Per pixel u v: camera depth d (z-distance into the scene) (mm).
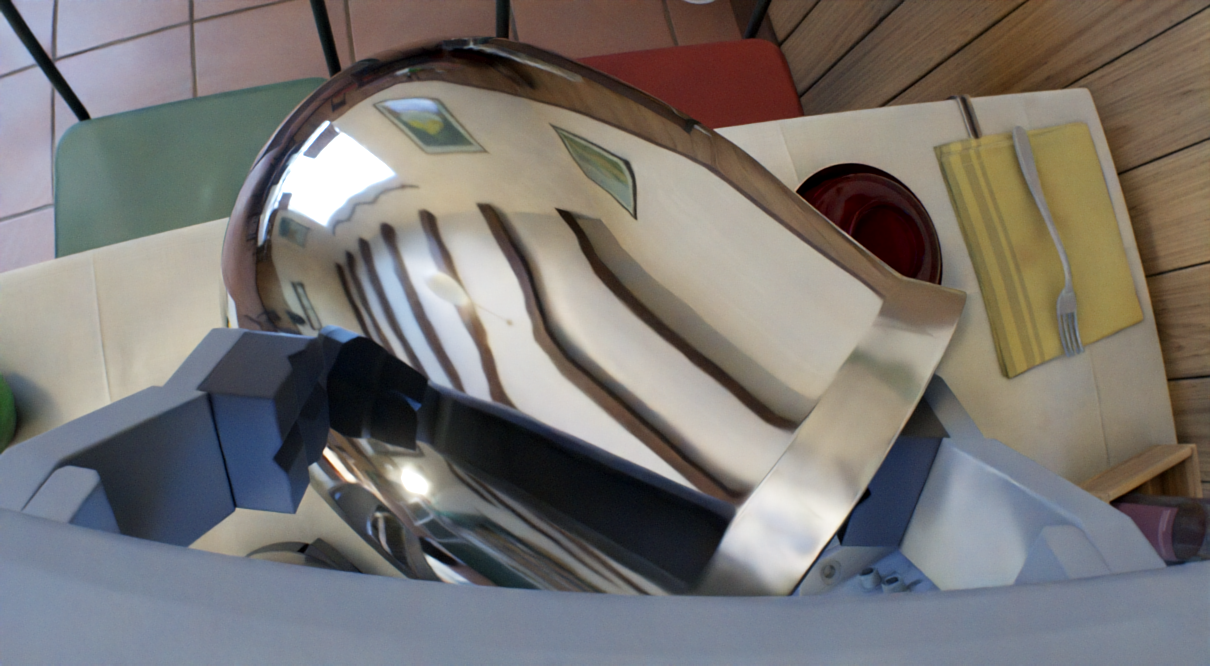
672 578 82
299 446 87
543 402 86
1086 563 59
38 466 60
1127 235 578
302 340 89
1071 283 533
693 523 81
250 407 78
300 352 87
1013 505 72
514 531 89
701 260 91
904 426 78
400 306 92
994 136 562
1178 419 595
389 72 111
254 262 106
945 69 860
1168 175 567
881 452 76
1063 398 539
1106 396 548
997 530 74
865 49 1020
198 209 731
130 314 435
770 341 86
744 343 86
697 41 1367
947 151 551
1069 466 531
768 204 102
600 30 1338
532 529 87
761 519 79
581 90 109
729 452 82
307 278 99
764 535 78
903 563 450
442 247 92
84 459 63
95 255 436
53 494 57
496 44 120
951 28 827
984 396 525
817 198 440
